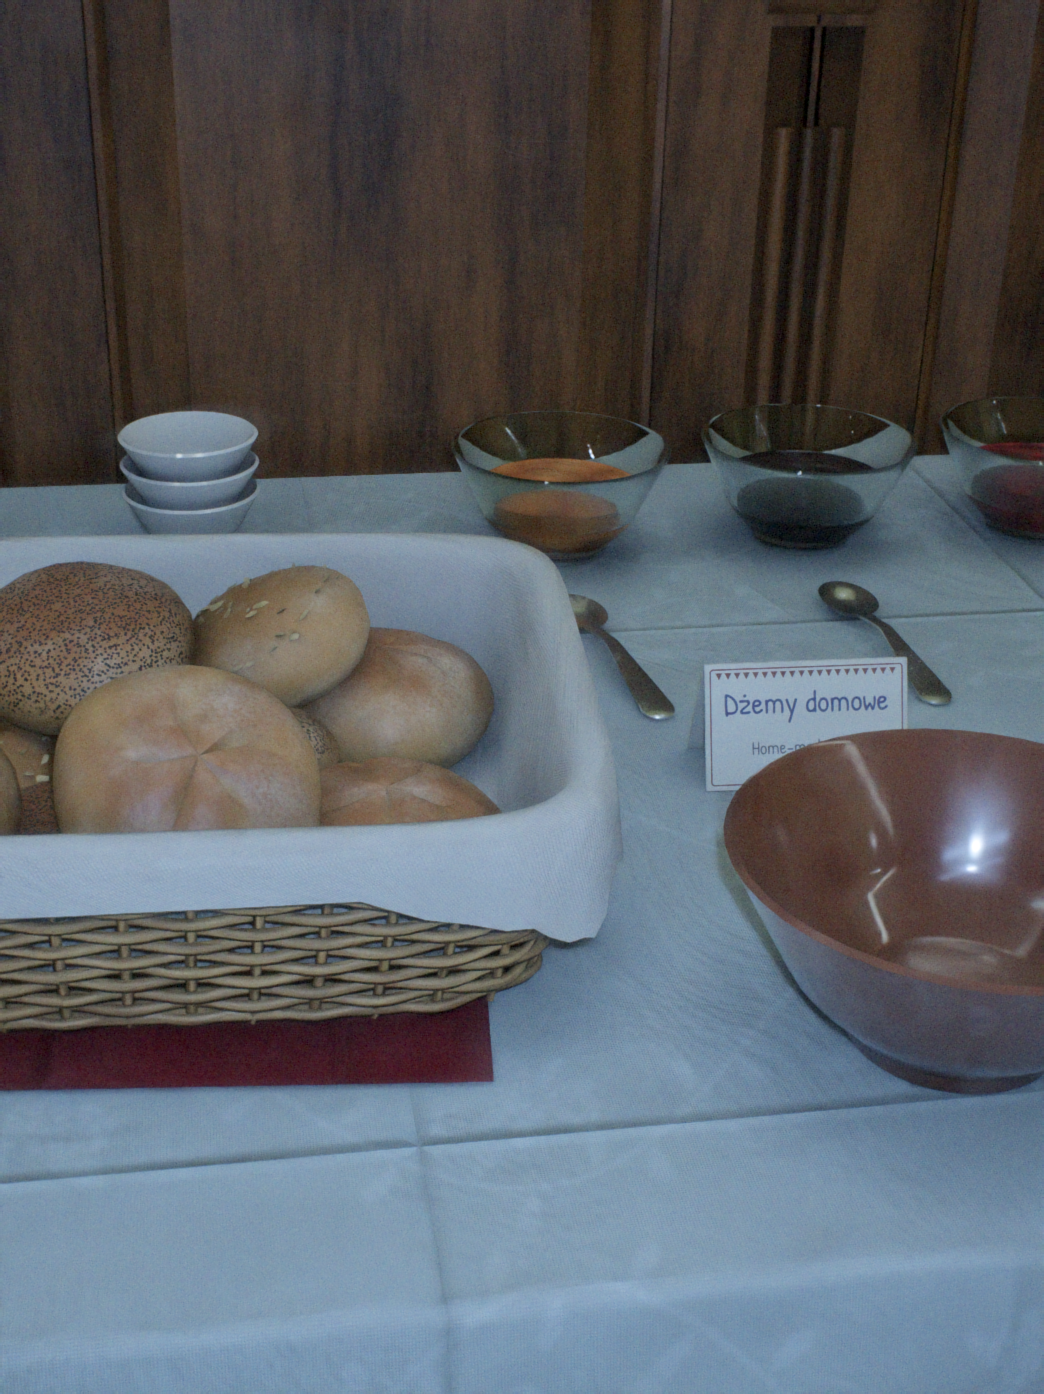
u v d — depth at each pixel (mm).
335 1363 547
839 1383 578
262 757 656
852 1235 581
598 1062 654
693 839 788
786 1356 572
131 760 642
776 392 1229
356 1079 641
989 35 1156
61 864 608
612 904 743
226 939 643
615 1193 596
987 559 1068
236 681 675
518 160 1139
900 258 1202
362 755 774
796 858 686
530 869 629
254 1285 557
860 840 707
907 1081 647
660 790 825
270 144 1112
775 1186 600
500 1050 659
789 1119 629
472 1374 553
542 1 1100
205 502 1023
